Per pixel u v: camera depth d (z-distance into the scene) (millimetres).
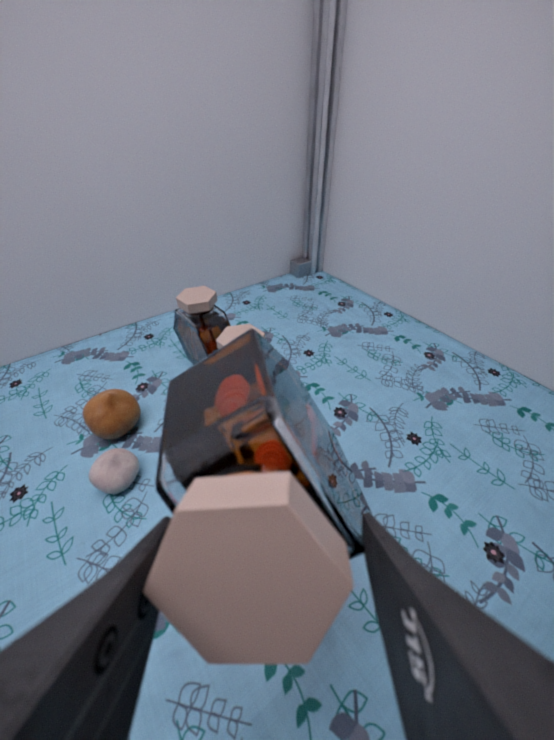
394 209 536
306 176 629
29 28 322
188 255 576
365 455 360
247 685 215
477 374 467
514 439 375
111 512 311
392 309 617
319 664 223
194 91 442
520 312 434
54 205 420
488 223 424
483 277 458
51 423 399
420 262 535
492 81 360
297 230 696
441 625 59
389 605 80
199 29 407
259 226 632
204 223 560
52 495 324
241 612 76
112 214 467
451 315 525
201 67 431
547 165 350
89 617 61
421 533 293
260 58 467
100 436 356
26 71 338
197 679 217
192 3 388
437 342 530
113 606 66
